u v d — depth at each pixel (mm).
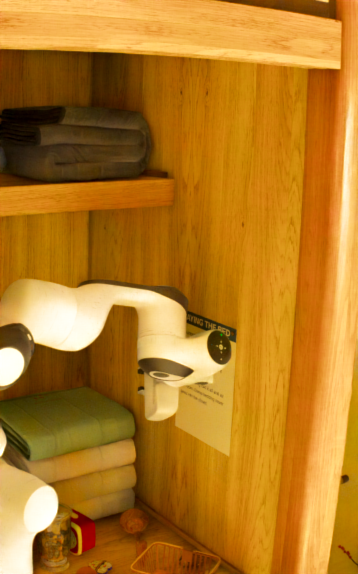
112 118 1739
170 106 1833
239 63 1617
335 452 1559
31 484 1417
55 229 2149
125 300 1533
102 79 2071
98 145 1747
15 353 1271
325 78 1392
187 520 1958
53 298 1359
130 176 1807
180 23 1153
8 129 1769
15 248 2092
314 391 1508
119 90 2007
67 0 1042
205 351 1554
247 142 1627
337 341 1489
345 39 1351
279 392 1628
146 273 1990
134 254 2027
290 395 1565
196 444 1891
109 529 1996
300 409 1544
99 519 2045
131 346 2086
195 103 1755
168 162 1864
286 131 1528
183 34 1160
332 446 1549
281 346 1609
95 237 2181
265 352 1652
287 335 1591
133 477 2052
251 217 1643
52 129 1666
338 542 2576
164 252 1916
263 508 1705
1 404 2050
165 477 2020
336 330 1480
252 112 1603
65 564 1797
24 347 1289
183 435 1932
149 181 1812
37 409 2036
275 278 1603
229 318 1739
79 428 1942
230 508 1805
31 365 2192
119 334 2130
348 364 1522
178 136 1820
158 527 2017
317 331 1485
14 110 1881
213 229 1752
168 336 1556
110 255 2125
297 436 1558
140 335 1580
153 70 1874
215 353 1560
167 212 1888
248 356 1698
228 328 1743
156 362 1545
